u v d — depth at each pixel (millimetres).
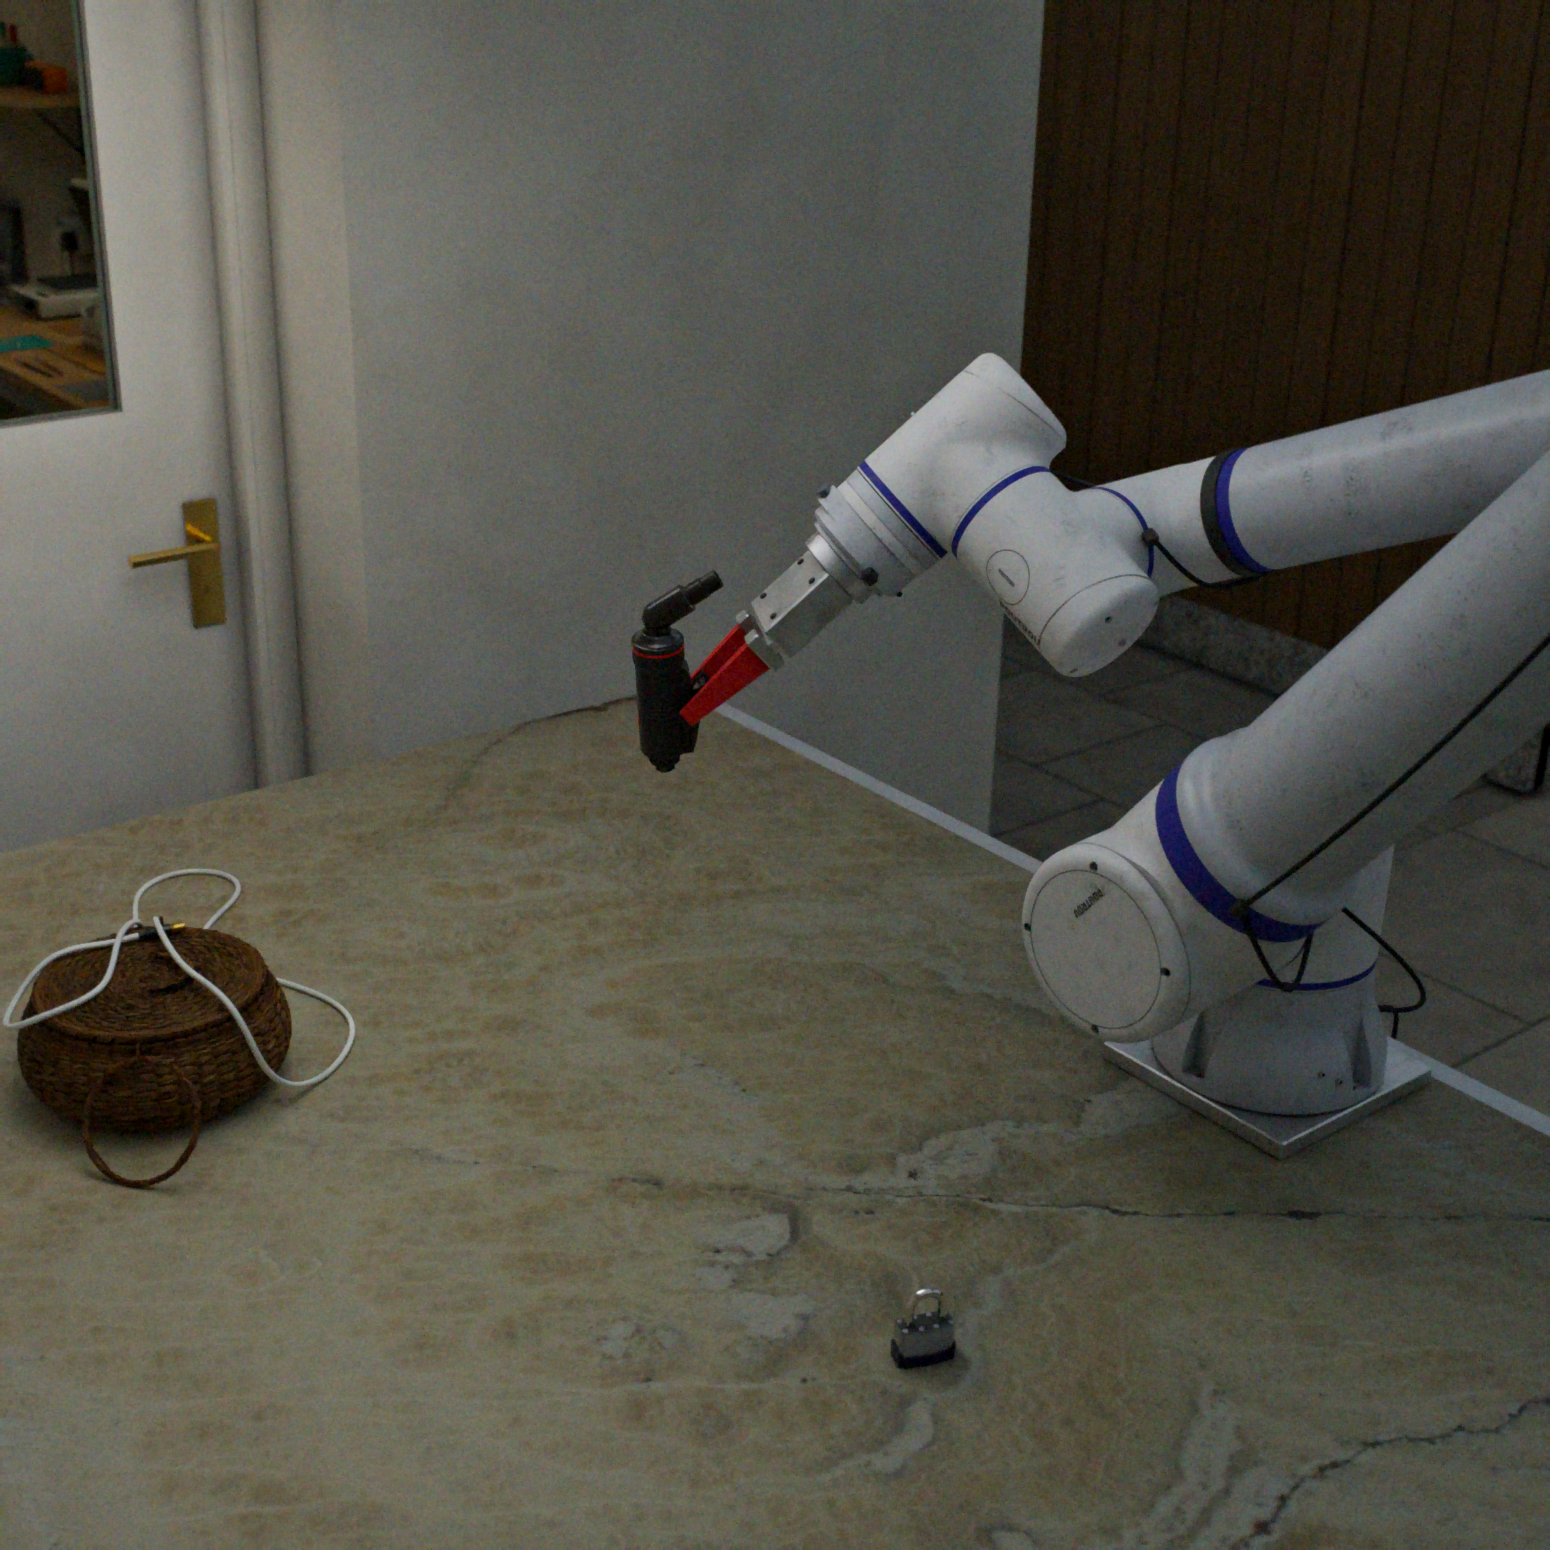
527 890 2127
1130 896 1544
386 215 2506
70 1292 1514
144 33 2508
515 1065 1817
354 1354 1460
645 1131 1727
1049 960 1623
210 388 2711
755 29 2743
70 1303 1503
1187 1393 1441
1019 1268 1568
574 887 2135
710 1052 1845
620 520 2870
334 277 2531
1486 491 1454
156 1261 1551
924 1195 1652
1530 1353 1486
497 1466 1361
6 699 2677
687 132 2730
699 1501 1336
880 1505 1336
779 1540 1305
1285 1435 1403
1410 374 4681
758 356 2924
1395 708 1363
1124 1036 1586
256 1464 1356
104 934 2019
